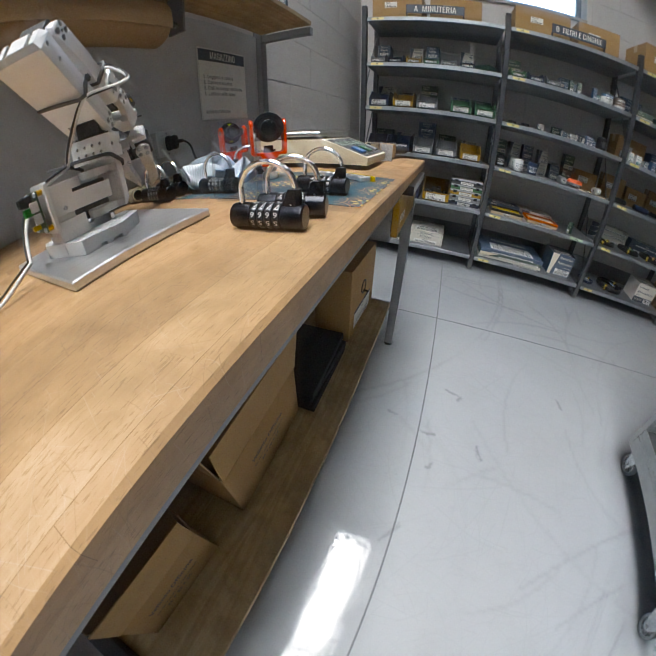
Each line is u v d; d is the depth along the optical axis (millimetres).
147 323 146
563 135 1381
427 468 932
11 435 80
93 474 76
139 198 434
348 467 952
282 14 598
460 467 922
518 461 908
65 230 206
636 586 398
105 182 230
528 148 1658
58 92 137
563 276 1909
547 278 1921
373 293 1864
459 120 1789
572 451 896
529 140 1706
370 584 635
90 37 276
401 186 484
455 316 1662
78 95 152
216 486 533
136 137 287
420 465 944
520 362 1334
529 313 1694
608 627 339
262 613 564
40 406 95
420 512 806
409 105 1654
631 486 699
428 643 476
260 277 184
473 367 1322
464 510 792
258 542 544
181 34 528
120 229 242
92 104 174
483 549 677
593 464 827
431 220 2496
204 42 610
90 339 134
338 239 236
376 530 769
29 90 117
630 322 1613
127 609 267
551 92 1216
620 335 1486
